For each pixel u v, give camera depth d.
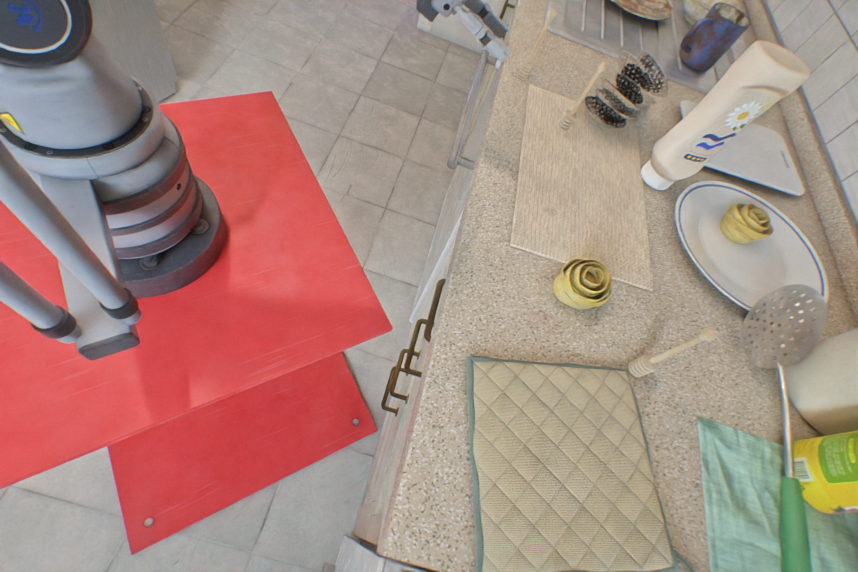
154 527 1.008
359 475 1.181
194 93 1.713
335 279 0.642
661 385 0.480
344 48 2.083
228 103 0.761
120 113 0.397
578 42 0.814
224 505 1.062
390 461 0.791
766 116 0.853
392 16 2.317
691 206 0.631
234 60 1.860
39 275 0.543
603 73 0.784
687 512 0.415
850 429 0.469
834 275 0.654
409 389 0.867
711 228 0.627
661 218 0.622
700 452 0.450
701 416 0.471
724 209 0.656
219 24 1.950
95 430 0.477
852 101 0.740
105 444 0.475
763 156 0.741
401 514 0.355
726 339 0.537
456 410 0.410
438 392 0.414
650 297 0.541
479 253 0.509
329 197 1.622
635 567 0.368
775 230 0.655
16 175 0.210
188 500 1.049
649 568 0.371
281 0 2.149
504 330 0.466
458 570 0.345
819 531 0.437
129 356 0.522
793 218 0.702
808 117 0.817
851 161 0.707
